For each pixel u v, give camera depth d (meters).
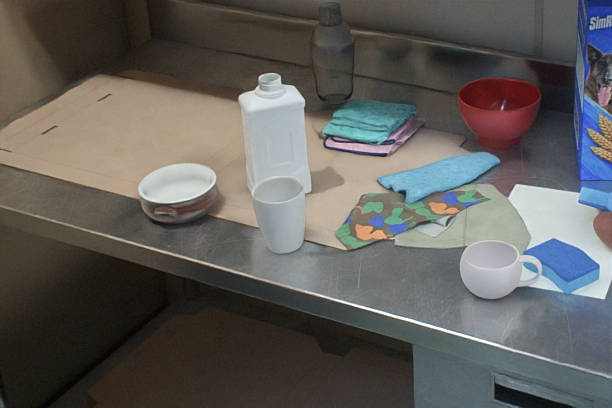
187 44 2.666
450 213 1.932
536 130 2.214
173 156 2.177
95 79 2.506
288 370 2.566
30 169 2.155
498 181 2.048
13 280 2.616
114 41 2.755
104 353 2.954
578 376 1.592
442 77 2.371
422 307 1.726
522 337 1.652
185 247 1.900
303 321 2.933
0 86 2.467
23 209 2.032
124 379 2.563
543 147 2.152
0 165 2.181
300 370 2.564
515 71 2.283
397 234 1.895
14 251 2.601
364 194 1.993
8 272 2.597
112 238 1.939
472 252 1.767
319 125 2.265
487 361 1.659
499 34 2.312
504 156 2.128
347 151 2.158
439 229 1.909
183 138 2.240
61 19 2.587
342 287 1.780
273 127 1.952
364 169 2.101
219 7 2.576
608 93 1.957
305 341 2.656
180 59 2.591
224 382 2.539
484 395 1.717
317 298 1.768
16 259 2.611
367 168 2.103
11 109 2.508
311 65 2.518
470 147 2.164
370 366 2.566
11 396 2.685
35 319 2.705
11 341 2.649
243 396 2.495
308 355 2.610
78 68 2.666
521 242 1.852
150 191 2.016
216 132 2.257
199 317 2.755
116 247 1.943
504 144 2.151
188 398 2.497
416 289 1.767
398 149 2.163
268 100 1.935
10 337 2.644
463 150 2.148
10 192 2.088
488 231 1.893
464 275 1.722
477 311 1.711
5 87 2.481
